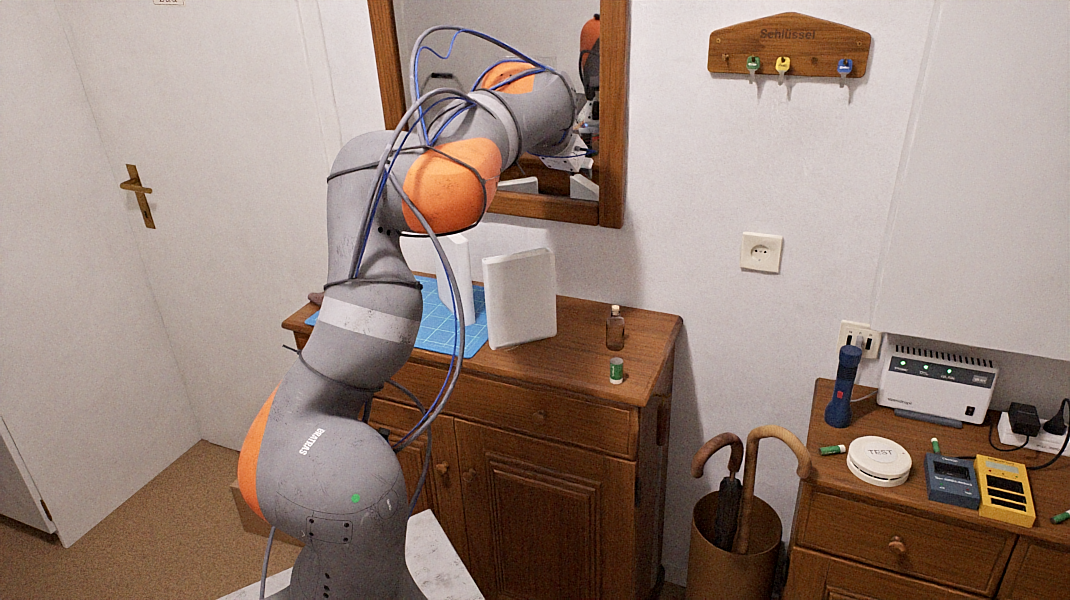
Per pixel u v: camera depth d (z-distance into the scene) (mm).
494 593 1914
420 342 1615
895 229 1274
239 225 2121
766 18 1319
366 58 1716
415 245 1920
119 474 2460
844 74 1295
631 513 1576
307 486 898
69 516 2314
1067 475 1315
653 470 1707
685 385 1779
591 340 1596
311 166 1905
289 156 1920
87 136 2171
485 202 971
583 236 1701
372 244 966
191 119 2001
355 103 1788
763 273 1563
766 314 1605
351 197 967
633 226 1636
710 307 1652
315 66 1768
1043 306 1236
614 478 1549
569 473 1601
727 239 1560
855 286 1496
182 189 2148
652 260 1657
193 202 2155
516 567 1811
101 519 2424
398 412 1734
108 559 2277
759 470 1807
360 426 968
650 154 1542
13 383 2084
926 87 1156
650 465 1659
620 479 1543
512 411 1579
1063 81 1083
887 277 1318
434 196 934
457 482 1766
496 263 1485
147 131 2093
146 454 2549
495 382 1560
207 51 1867
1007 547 1257
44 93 2038
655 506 1694
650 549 1850
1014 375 1450
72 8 1988
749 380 1700
